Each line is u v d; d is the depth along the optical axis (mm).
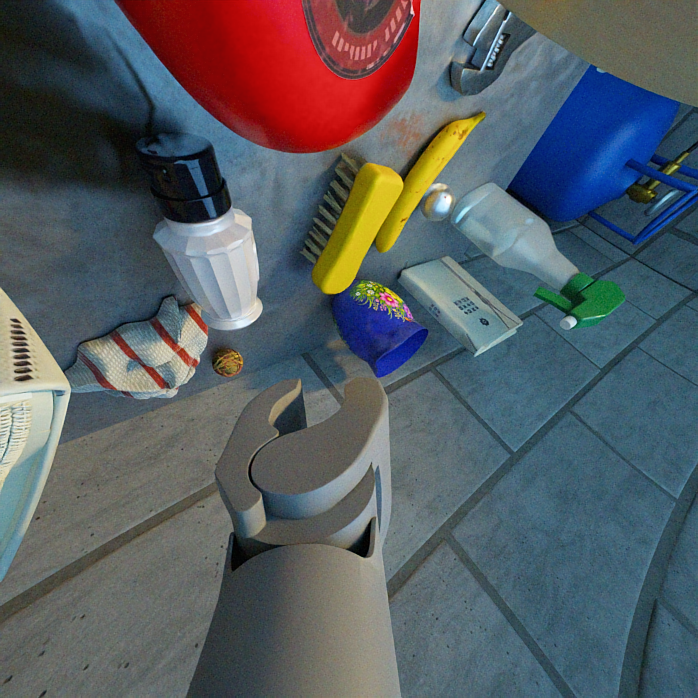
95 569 365
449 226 601
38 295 286
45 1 211
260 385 539
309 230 403
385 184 347
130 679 338
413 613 426
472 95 418
